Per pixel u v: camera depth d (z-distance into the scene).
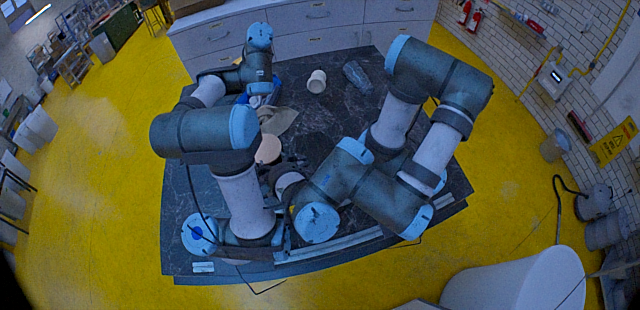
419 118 0.776
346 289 0.983
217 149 0.239
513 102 1.979
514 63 1.979
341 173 0.280
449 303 0.748
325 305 0.914
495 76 2.294
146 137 1.692
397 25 1.322
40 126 1.213
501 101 1.988
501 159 1.509
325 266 0.460
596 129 0.943
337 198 0.275
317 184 0.280
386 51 1.487
